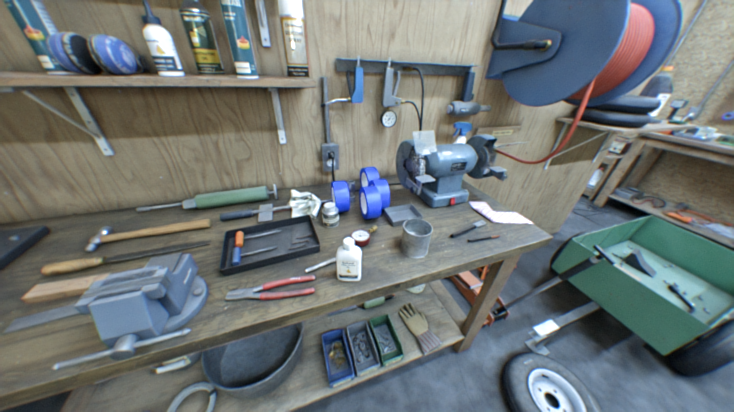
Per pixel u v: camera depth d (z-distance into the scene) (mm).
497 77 1068
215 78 555
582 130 1510
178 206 838
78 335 439
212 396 868
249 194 847
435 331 1150
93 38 468
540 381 1084
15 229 650
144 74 597
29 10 464
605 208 2646
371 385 1090
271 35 713
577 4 714
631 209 2649
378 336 1095
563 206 1963
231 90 750
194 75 626
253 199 859
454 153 821
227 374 953
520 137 1338
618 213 2559
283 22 587
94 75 517
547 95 838
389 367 1004
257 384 810
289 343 1071
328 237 721
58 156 683
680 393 1099
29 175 682
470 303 1497
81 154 700
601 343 1300
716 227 2056
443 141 1159
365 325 1126
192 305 487
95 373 398
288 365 909
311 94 839
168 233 707
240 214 774
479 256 674
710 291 1307
